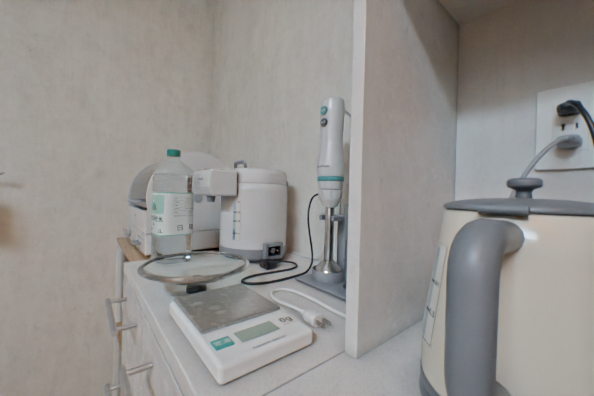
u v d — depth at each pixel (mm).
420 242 396
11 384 988
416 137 382
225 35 1344
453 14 451
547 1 388
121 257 1158
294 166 878
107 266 1171
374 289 321
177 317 361
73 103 1089
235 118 1233
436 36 419
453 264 146
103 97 1152
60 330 1074
